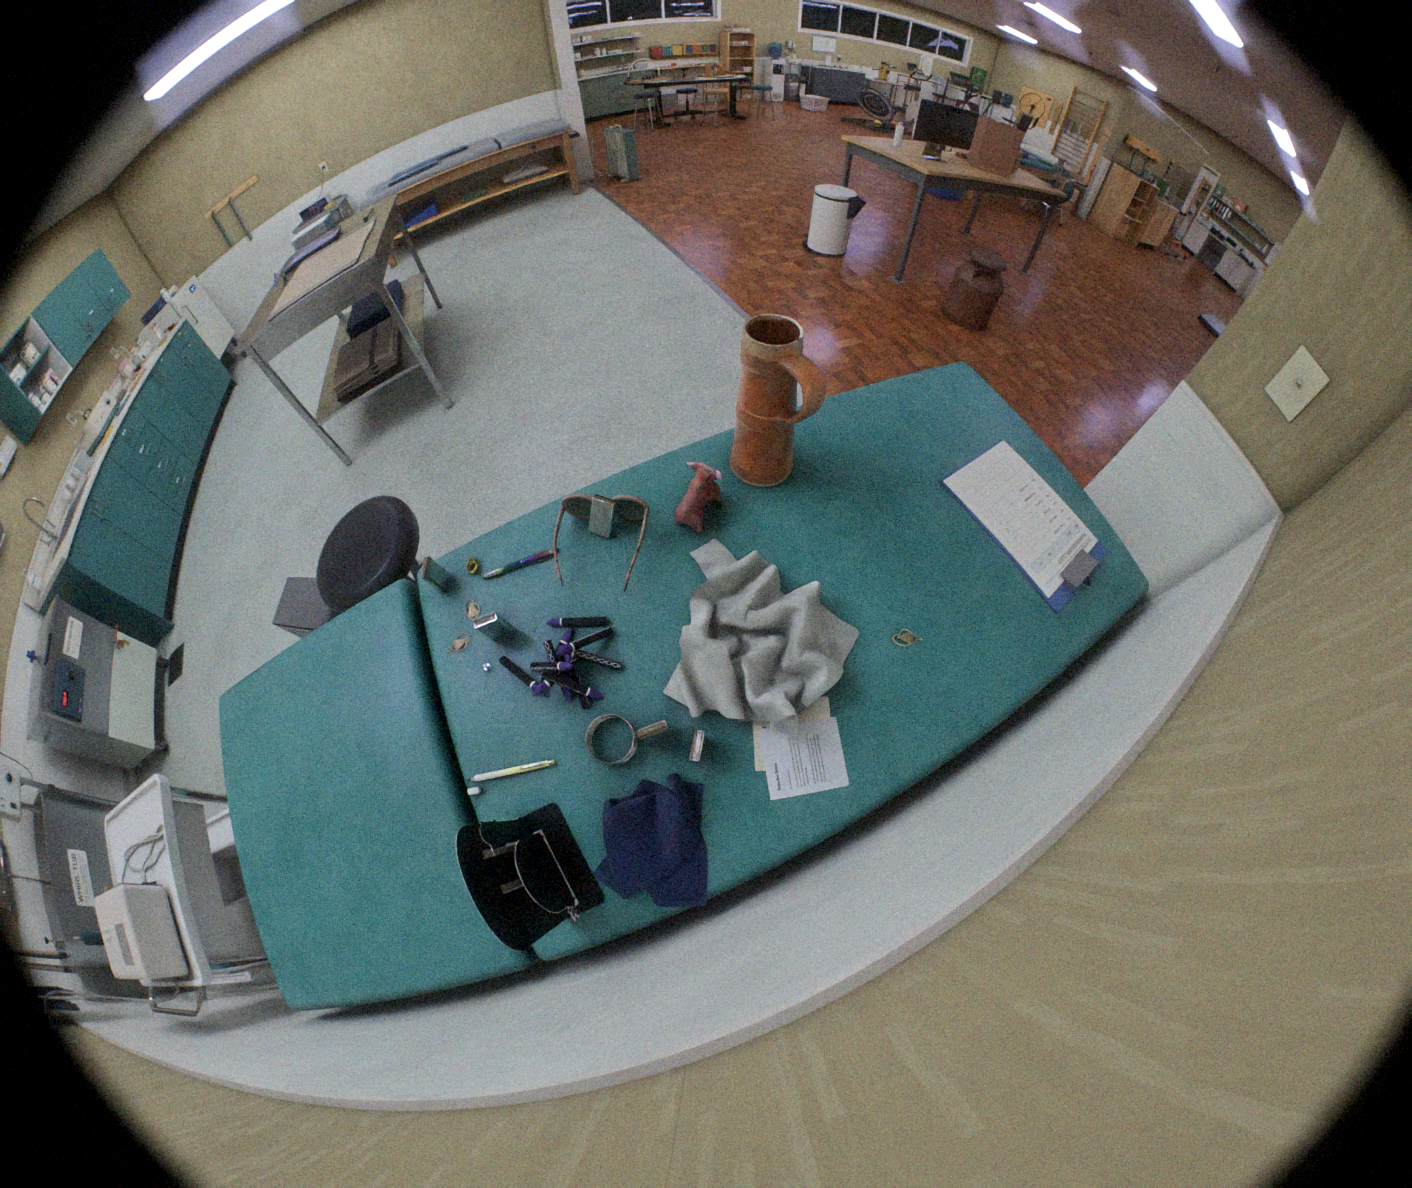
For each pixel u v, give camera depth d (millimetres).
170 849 371
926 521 723
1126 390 1998
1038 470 778
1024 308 2252
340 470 1713
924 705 607
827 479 752
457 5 1038
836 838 647
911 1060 135
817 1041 185
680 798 522
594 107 4580
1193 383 479
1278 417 345
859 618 656
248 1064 164
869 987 220
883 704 608
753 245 2391
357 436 1797
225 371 2047
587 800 558
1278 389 322
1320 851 60
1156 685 352
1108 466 736
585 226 2603
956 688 615
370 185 2194
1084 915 162
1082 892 182
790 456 717
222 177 1060
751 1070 178
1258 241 2905
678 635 646
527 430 1743
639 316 2050
